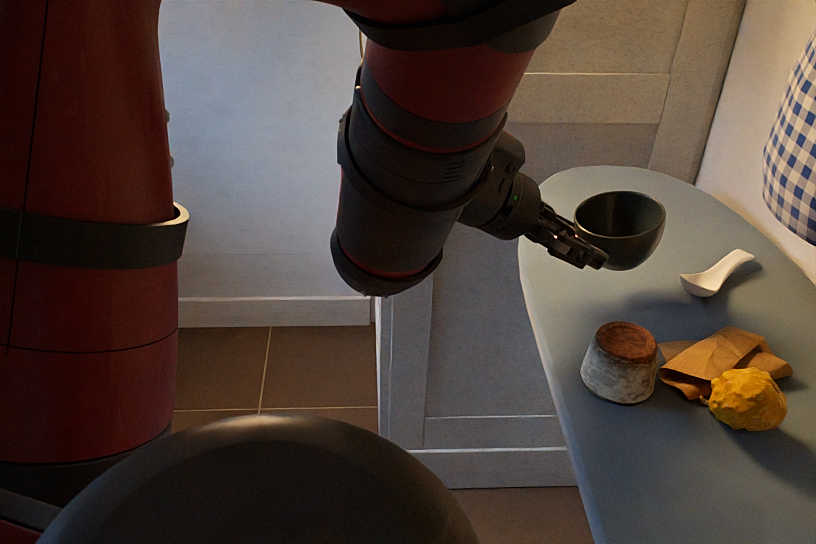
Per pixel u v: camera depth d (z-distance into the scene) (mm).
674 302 960
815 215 799
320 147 1947
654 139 1314
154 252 337
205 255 2118
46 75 294
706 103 1274
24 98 294
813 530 694
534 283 983
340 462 148
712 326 924
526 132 1293
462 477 1779
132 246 326
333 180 2004
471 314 1516
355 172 492
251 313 2225
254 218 2058
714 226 1108
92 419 333
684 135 1305
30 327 314
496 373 1612
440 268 1447
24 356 317
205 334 2222
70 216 309
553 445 1742
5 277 309
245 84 1841
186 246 2098
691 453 762
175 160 1947
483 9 324
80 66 299
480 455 1738
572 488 1816
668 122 1290
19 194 302
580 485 737
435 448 1727
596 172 1230
